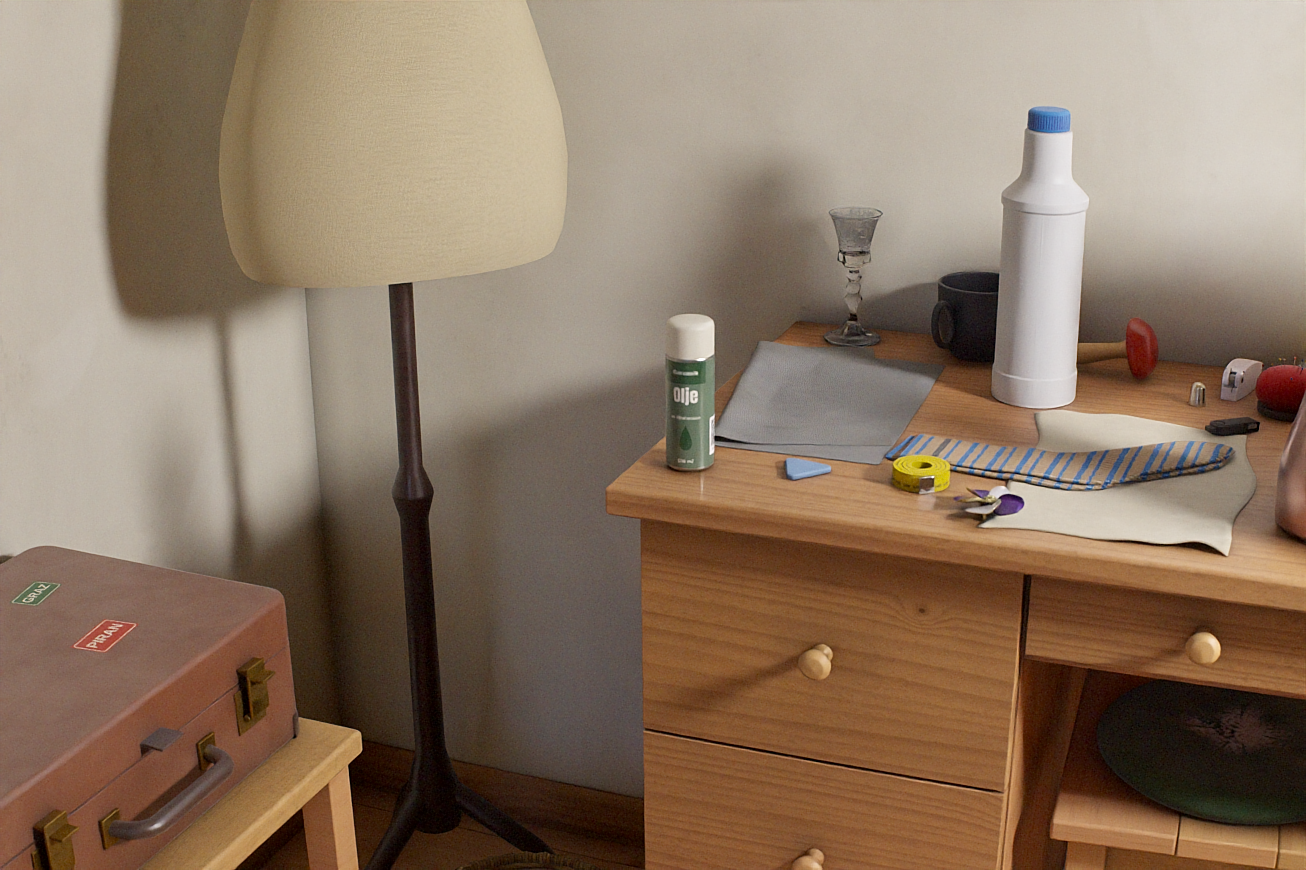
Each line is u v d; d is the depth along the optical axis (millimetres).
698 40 1906
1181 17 1709
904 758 1505
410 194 1672
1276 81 1695
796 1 1851
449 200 1690
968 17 1790
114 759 1371
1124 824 1521
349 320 2194
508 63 1702
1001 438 1604
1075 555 1359
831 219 1919
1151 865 1545
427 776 2011
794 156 1911
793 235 1942
